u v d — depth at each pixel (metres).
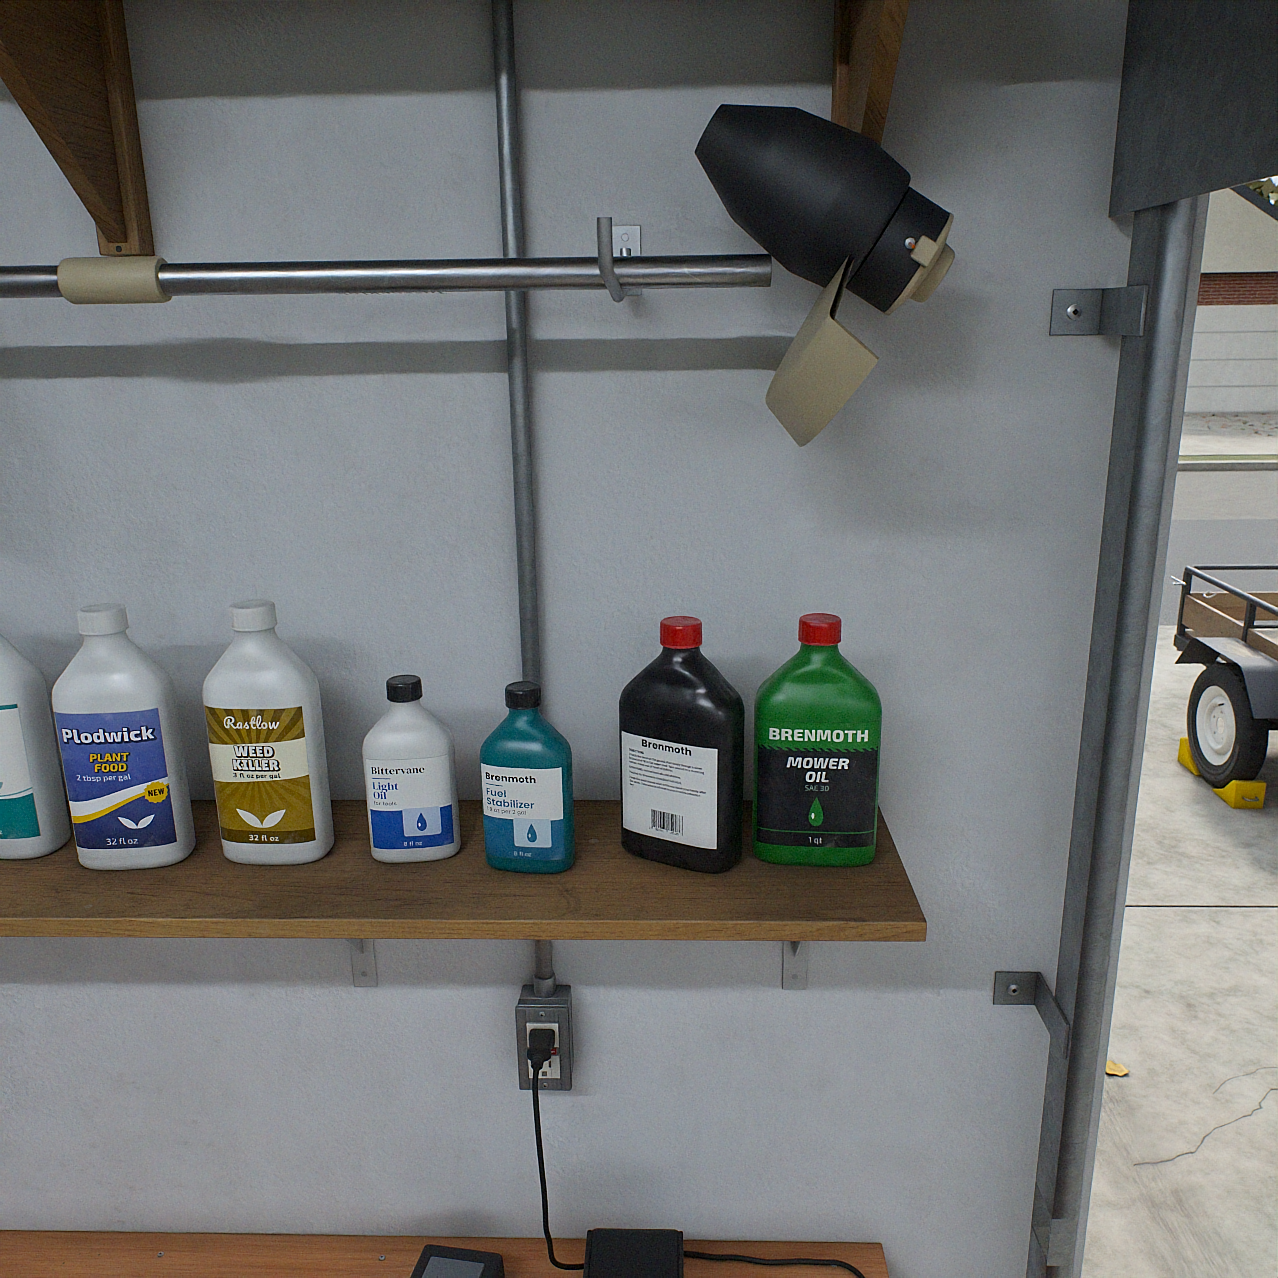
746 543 1.057
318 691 0.990
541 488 1.048
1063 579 1.057
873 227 0.798
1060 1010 1.107
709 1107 1.234
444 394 1.027
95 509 1.068
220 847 1.041
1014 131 0.950
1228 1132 2.637
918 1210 1.263
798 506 1.045
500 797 0.964
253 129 0.969
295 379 1.028
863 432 1.025
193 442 1.047
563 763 0.954
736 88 0.948
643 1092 1.231
